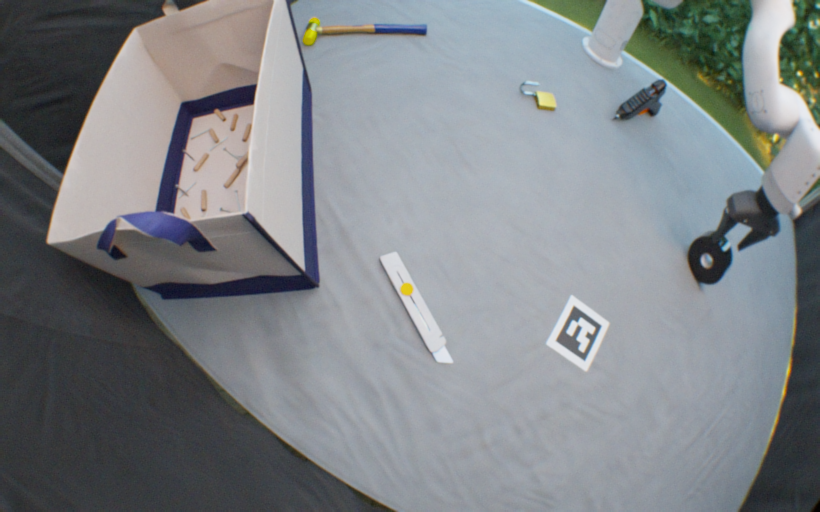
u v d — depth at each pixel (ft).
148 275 1.116
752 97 0.672
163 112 1.610
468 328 1.391
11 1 0.579
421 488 1.079
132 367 0.852
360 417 1.235
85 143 0.960
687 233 1.523
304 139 1.667
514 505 0.999
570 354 1.303
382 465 1.136
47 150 1.293
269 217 0.934
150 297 1.459
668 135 1.863
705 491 0.721
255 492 0.720
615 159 1.761
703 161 1.766
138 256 0.947
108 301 1.123
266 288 1.454
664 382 1.164
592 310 1.385
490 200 1.656
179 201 1.680
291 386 1.294
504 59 2.135
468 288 1.469
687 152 1.799
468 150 1.790
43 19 0.851
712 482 0.735
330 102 1.965
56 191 1.401
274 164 1.055
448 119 1.886
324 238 1.591
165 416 0.787
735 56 5.334
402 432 1.202
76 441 0.368
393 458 1.149
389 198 1.674
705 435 0.939
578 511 0.924
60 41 1.039
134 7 1.367
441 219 1.618
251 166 0.820
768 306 1.197
